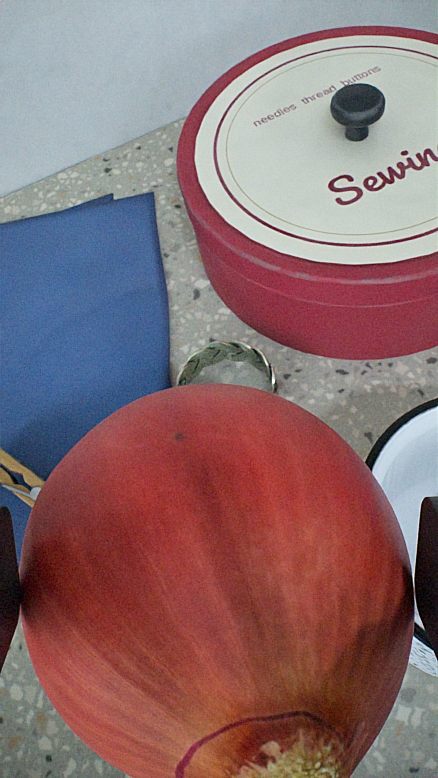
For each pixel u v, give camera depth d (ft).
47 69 1.315
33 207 1.434
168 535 0.303
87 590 0.305
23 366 1.181
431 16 1.665
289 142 1.093
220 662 0.277
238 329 1.165
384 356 1.072
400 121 1.080
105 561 0.307
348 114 1.006
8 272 1.320
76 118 1.424
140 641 0.287
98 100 1.416
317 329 1.034
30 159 1.446
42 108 1.371
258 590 0.290
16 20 1.217
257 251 0.965
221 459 0.328
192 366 1.078
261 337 1.148
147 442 0.345
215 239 1.003
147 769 0.295
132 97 1.448
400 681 0.319
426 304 0.964
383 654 0.301
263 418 0.359
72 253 1.324
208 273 1.197
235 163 1.085
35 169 1.470
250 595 0.289
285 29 1.499
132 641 0.288
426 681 0.809
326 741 0.263
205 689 0.274
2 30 1.219
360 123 1.010
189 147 1.122
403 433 0.757
